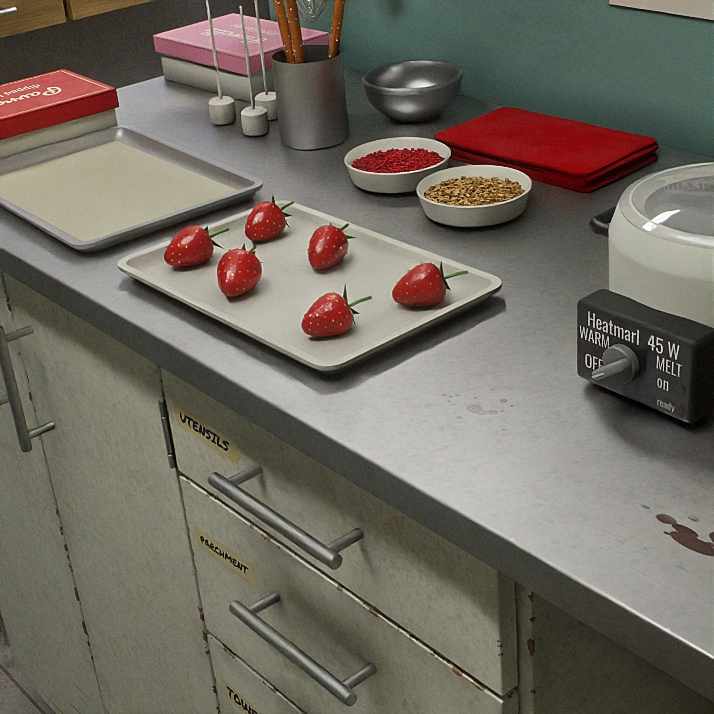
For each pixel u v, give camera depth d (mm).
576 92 1432
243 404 974
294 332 1029
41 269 1197
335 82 1411
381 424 900
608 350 875
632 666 964
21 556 1664
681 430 862
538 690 886
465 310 1042
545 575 754
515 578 779
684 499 793
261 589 1121
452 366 967
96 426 1286
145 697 1481
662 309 867
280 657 1143
